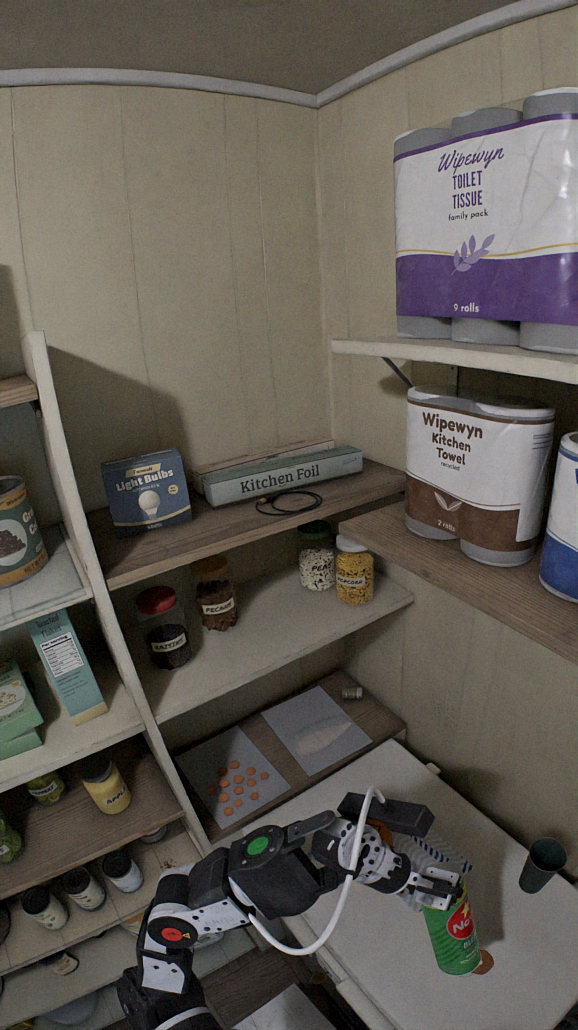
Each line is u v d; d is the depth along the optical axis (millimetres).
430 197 517
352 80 665
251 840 473
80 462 821
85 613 934
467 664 1024
